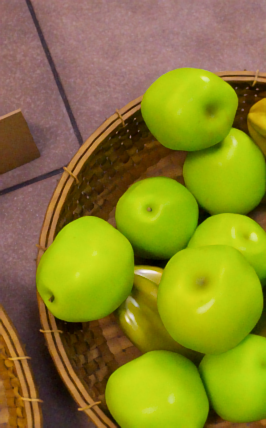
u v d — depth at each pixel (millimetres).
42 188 535
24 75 565
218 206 472
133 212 450
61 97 560
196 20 585
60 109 556
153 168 537
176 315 361
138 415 367
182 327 361
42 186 535
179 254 384
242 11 589
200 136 418
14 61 570
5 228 524
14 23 582
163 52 574
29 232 524
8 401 479
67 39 577
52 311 401
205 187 465
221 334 356
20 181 537
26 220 527
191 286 363
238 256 377
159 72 567
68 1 590
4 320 434
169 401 367
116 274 394
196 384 386
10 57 571
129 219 454
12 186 536
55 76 568
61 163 541
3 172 536
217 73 485
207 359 416
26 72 566
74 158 463
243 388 384
